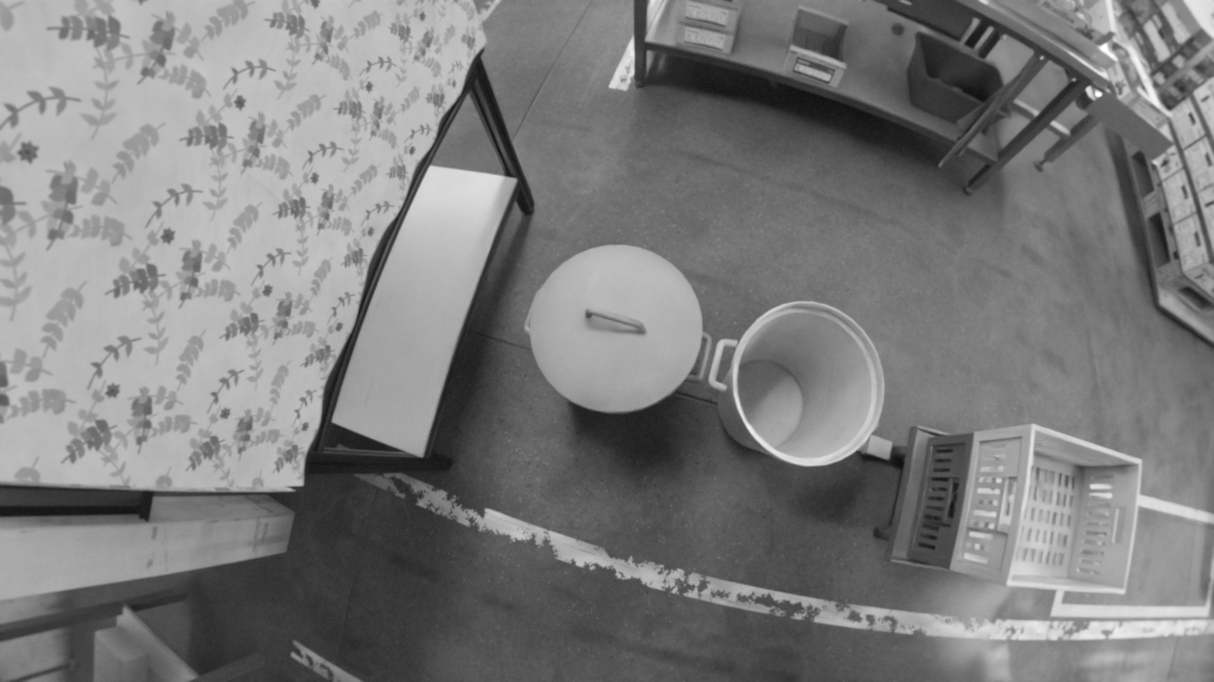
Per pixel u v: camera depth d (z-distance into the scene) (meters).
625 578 1.222
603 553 1.241
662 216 1.505
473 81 0.874
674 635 1.177
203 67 0.287
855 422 0.988
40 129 0.151
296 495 1.267
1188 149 1.188
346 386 1.129
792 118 1.621
